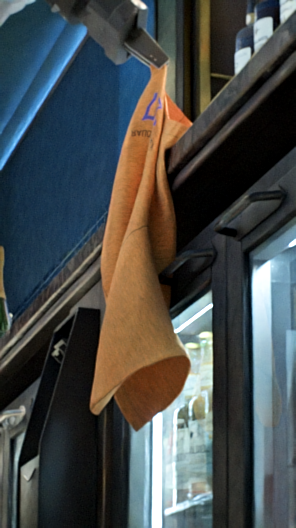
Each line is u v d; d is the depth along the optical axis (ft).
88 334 7.015
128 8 6.127
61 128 19.484
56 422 6.832
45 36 18.786
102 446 6.791
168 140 5.941
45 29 18.547
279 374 5.302
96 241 6.906
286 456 4.758
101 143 17.349
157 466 6.052
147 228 5.899
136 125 6.180
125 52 6.384
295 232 4.987
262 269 5.267
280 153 5.607
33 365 8.939
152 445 6.147
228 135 5.416
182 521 5.911
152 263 5.815
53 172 19.658
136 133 6.169
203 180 5.858
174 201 6.095
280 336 4.921
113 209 6.078
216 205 6.174
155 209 6.037
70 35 18.797
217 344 5.435
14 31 18.279
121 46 6.291
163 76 6.218
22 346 8.457
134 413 5.847
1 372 9.072
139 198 5.973
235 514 5.068
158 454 6.056
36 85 20.330
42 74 19.989
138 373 5.879
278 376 5.298
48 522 6.674
